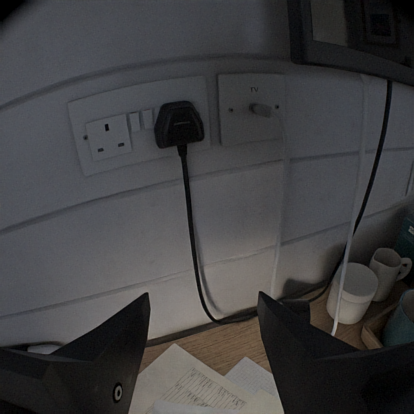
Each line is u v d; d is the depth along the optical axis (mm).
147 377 368
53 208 274
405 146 411
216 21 218
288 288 503
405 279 462
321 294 454
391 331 327
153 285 386
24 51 167
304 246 451
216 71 253
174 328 456
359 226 482
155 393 345
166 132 244
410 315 353
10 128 206
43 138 229
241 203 359
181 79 242
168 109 235
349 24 128
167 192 316
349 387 50
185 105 240
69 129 235
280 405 313
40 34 164
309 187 384
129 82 231
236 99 272
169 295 407
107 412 69
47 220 278
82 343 75
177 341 423
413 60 157
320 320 430
